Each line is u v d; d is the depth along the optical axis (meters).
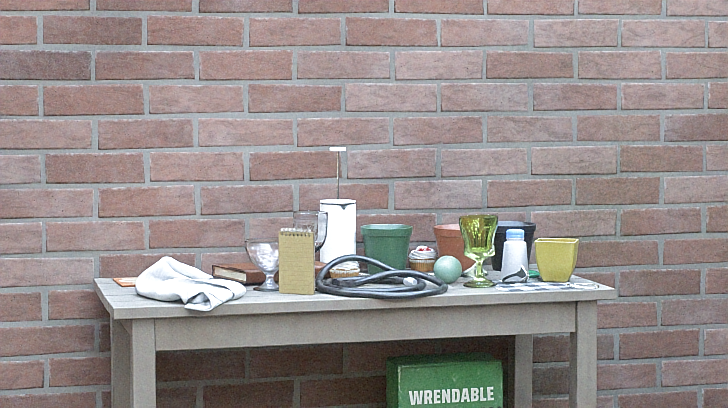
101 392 3.549
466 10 3.688
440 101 3.693
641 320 3.865
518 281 3.368
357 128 3.646
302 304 3.162
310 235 3.236
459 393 3.474
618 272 3.841
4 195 3.458
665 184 3.851
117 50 3.497
